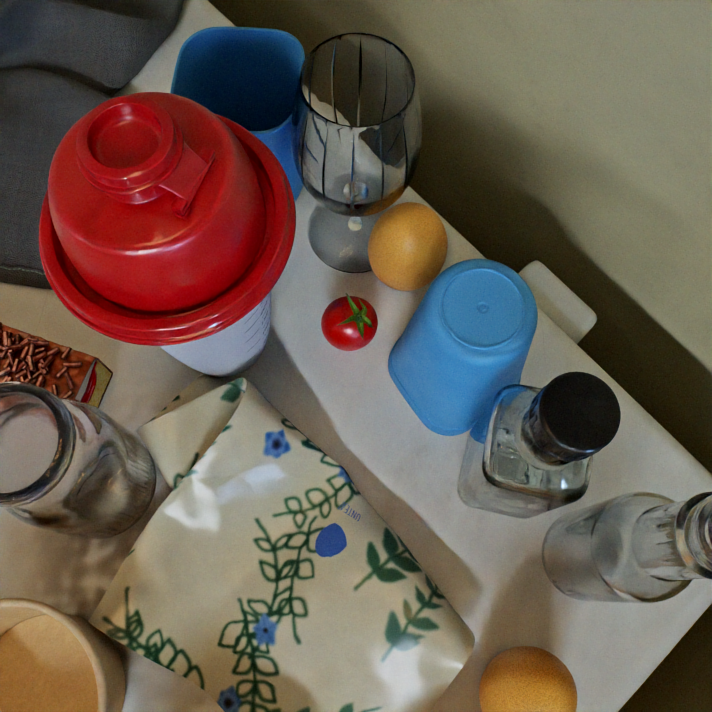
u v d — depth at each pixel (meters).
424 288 0.431
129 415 0.405
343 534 0.365
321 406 0.408
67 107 0.447
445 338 0.316
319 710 0.346
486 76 0.489
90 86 0.459
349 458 0.399
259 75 0.396
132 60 0.462
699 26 0.333
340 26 0.593
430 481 0.396
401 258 0.386
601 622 0.374
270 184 0.287
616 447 0.403
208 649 0.364
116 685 0.341
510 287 0.324
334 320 0.393
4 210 0.440
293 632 0.350
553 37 0.414
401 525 0.388
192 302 0.270
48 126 0.447
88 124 0.232
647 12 0.351
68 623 0.315
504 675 0.325
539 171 0.517
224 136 0.253
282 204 0.281
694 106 0.368
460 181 0.616
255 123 0.433
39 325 0.420
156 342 0.269
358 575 0.355
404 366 0.381
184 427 0.373
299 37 0.663
